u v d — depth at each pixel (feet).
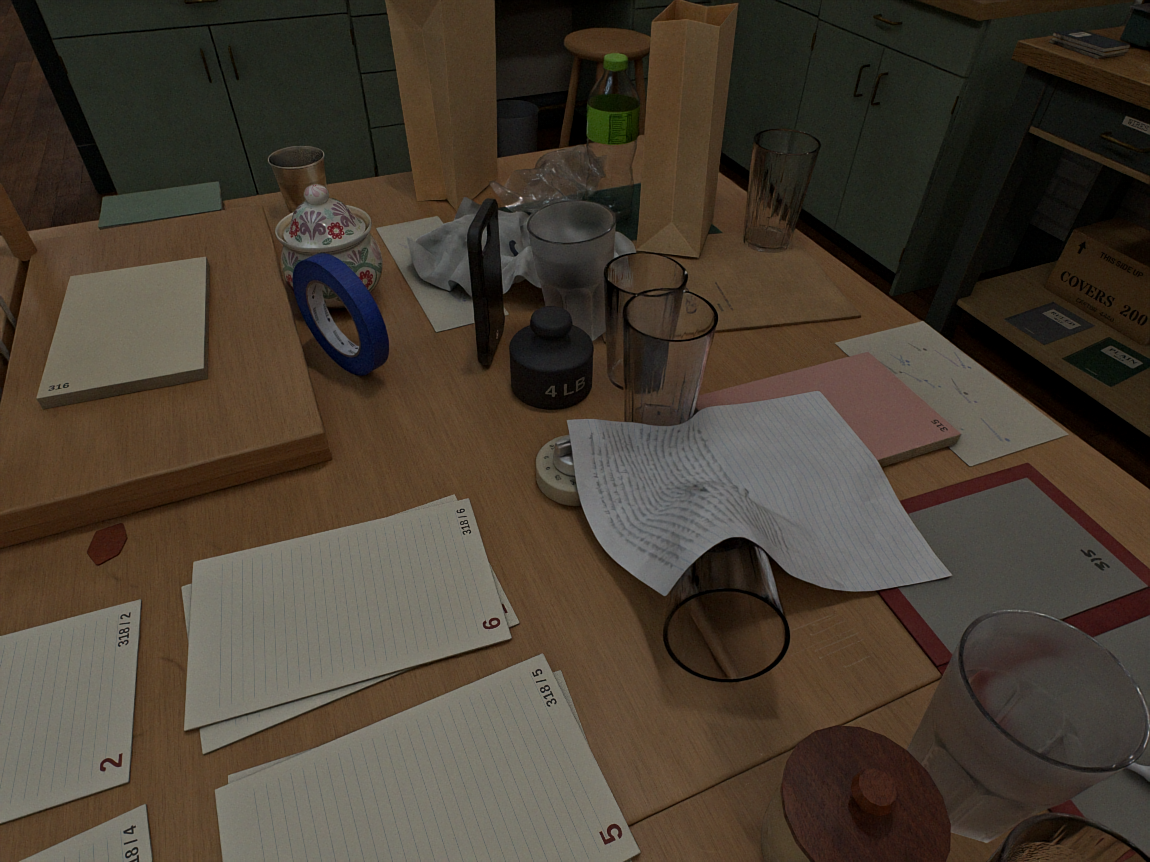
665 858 1.385
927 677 1.666
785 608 1.795
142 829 1.400
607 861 1.365
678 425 2.119
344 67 8.376
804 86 8.665
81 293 2.454
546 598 1.805
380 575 1.829
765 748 1.541
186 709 1.567
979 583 1.846
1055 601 1.810
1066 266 7.239
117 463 1.938
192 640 1.688
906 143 7.514
